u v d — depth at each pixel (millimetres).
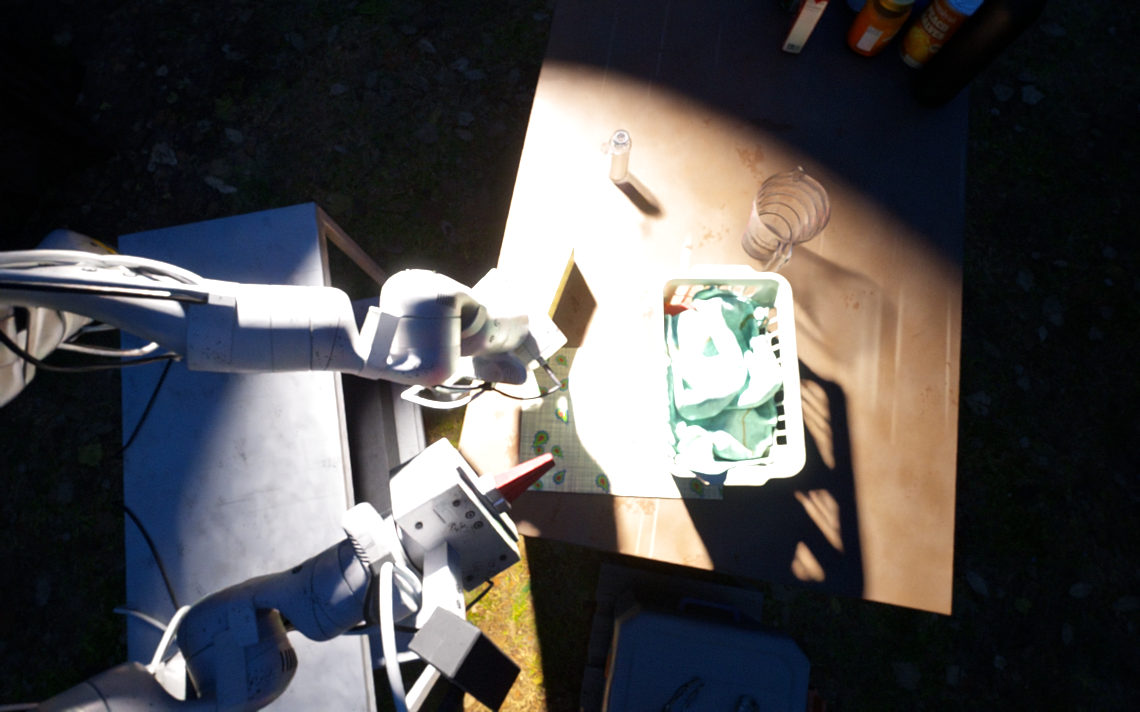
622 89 903
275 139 1841
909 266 839
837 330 818
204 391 922
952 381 802
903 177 869
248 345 382
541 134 886
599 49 918
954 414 792
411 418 1429
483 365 629
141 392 922
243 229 982
